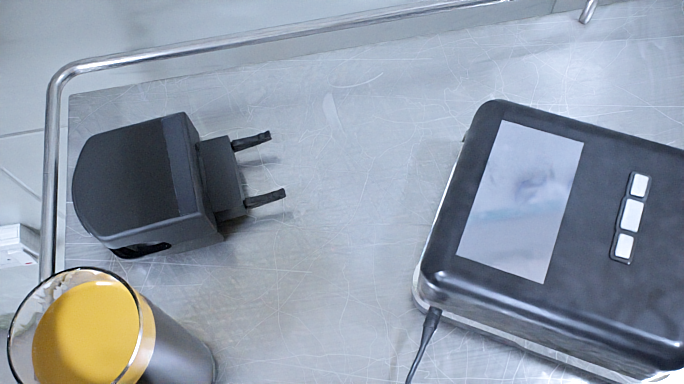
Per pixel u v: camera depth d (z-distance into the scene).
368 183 0.446
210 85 0.489
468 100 0.464
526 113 0.371
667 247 0.334
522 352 0.394
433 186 0.441
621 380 0.362
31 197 0.801
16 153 0.701
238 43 0.445
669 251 0.333
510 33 0.483
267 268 0.429
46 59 0.565
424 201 0.437
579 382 0.384
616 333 0.321
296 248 0.433
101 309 0.302
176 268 0.435
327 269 0.425
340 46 0.605
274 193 0.426
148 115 0.484
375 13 0.440
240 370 0.405
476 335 0.400
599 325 0.323
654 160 0.353
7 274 1.036
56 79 0.444
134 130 0.417
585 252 0.337
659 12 0.478
